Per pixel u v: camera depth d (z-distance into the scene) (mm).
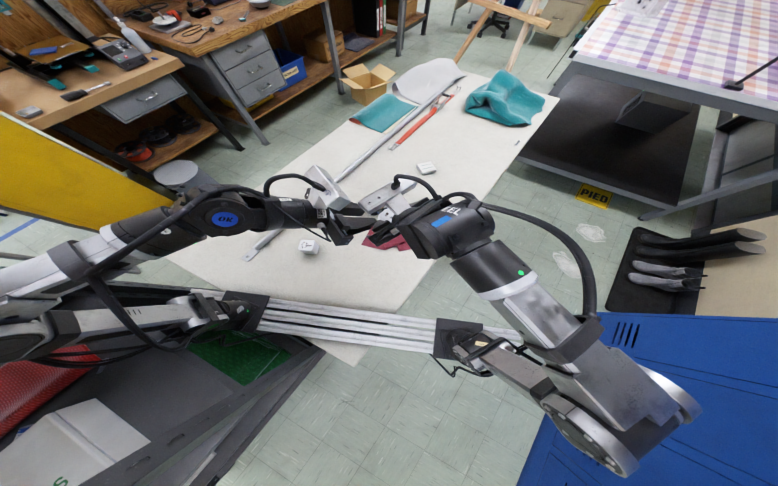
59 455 312
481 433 1087
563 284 1418
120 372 406
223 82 1358
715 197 1274
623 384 160
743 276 1194
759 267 1164
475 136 946
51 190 1103
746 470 566
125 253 179
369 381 1169
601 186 1525
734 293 1177
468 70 2428
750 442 588
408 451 1052
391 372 1189
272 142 1898
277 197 263
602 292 1401
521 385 289
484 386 1171
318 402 1126
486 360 375
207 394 395
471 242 197
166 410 384
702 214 1670
